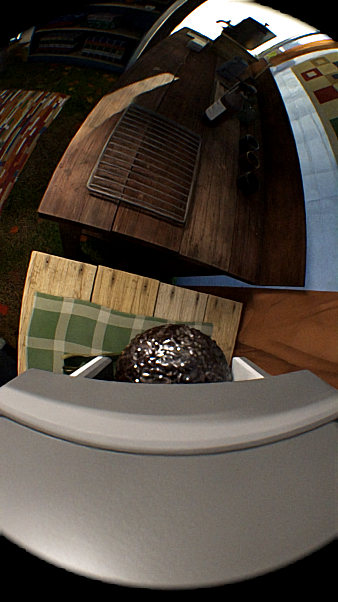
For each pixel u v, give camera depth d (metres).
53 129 0.876
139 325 0.487
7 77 0.451
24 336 0.351
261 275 0.597
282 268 0.529
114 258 1.182
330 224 0.501
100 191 0.345
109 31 0.449
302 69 0.393
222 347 0.629
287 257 0.518
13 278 0.877
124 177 0.365
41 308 0.371
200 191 0.481
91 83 0.924
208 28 0.535
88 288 0.426
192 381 0.087
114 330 0.457
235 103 0.373
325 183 0.513
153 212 0.421
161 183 0.427
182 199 0.456
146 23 0.477
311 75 0.362
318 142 0.509
